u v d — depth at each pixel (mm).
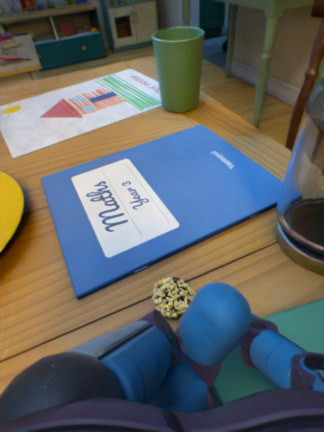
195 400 89
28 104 503
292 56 1935
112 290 218
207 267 226
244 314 86
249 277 217
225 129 385
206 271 224
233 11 2190
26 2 2974
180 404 87
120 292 216
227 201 272
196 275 222
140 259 230
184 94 409
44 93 539
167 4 3350
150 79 546
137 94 496
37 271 237
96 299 213
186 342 91
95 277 221
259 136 364
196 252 238
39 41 3055
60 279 229
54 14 2907
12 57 1615
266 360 105
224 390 159
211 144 349
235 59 2516
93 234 255
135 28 3359
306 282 210
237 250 236
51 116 458
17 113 477
